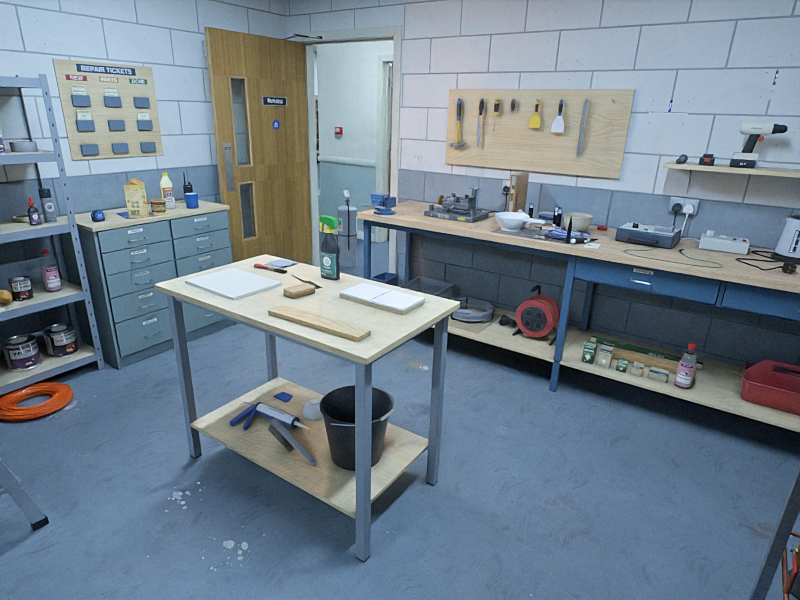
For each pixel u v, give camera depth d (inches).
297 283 84.20
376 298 75.64
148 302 126.00
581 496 86.98
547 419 108.64
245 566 72.07
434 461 86.54
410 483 88.95
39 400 110.62
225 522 79.58
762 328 113.36
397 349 138.57
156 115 135.12
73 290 116.79
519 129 130.28
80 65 117.83
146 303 125.61
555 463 95.03
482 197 142.38
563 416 109.88
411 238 156.86
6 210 112.39
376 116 230.04
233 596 67.62
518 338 127.62
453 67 136.62
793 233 96.79
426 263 159.24
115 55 123.86
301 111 166.95
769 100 101.78
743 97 103.84
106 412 106.98
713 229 113.25
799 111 99.59
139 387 116.71
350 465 79.24
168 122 138.59
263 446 85.05
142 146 133.30
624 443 101.36
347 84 234.05
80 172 123.12
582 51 118.08
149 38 129.60
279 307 72.02
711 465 95.62
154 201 123.33
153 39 130.48
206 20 141.20
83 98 119.37
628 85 114.76
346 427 75.58
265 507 82.77
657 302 124.12
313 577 70.66
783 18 97.15
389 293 77.84
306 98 167.51
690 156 111.97
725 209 110.94
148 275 124.43
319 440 86.96
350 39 152.38
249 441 86.22
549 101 124.28
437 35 136.65
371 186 242.50
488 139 135.66
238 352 134.51
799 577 69.60
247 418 92.55
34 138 113.89
